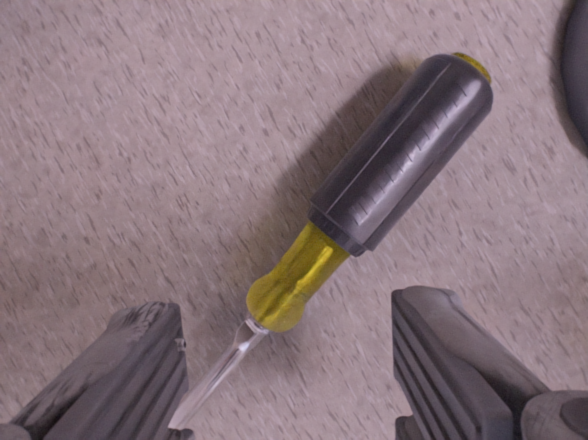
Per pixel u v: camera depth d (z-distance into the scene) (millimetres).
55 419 60
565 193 140
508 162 141
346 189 123
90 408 59
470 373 62
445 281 144
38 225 152
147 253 150
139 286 151
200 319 149
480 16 141
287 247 147
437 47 142
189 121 148
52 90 151
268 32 145
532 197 141
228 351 134
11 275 154
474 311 143
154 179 149
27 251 153
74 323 152
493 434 53
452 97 119
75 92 150
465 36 141
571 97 136
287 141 146
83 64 150
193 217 149
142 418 74
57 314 153
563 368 142
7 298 154
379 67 143
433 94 120
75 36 150
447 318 78
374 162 122
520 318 142
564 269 141
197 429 151
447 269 144
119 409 65
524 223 142
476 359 64
